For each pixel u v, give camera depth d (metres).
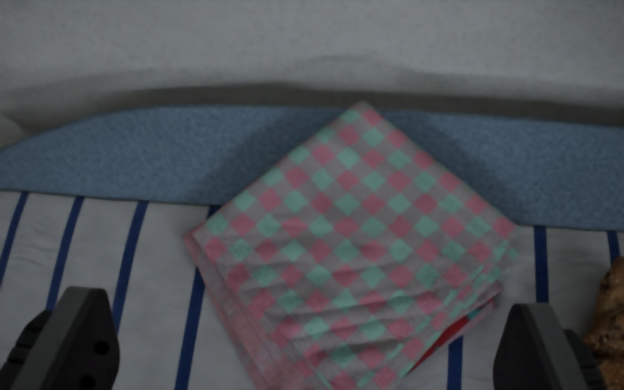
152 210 0.336
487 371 0.266
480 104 0.410
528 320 0.092
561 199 0.307
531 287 0.283
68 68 0.432
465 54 0.364
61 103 0.481
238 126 0.359
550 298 0.279
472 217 0.294
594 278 0.279
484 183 0.319
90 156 0.364
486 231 0.289
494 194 0.315
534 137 0.329
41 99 0.478
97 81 0.445
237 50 0.393
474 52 0.361
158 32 0.384
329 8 0.345
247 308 0.290
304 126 0.353
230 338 0.292
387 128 0.321
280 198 0.307
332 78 0.409
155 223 0.331
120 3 0.359
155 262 0.318
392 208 0.302
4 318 0.312
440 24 0.343
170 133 0.364
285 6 0.348
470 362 0.270
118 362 0.108
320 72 0.404
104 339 0.101
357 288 0.283
